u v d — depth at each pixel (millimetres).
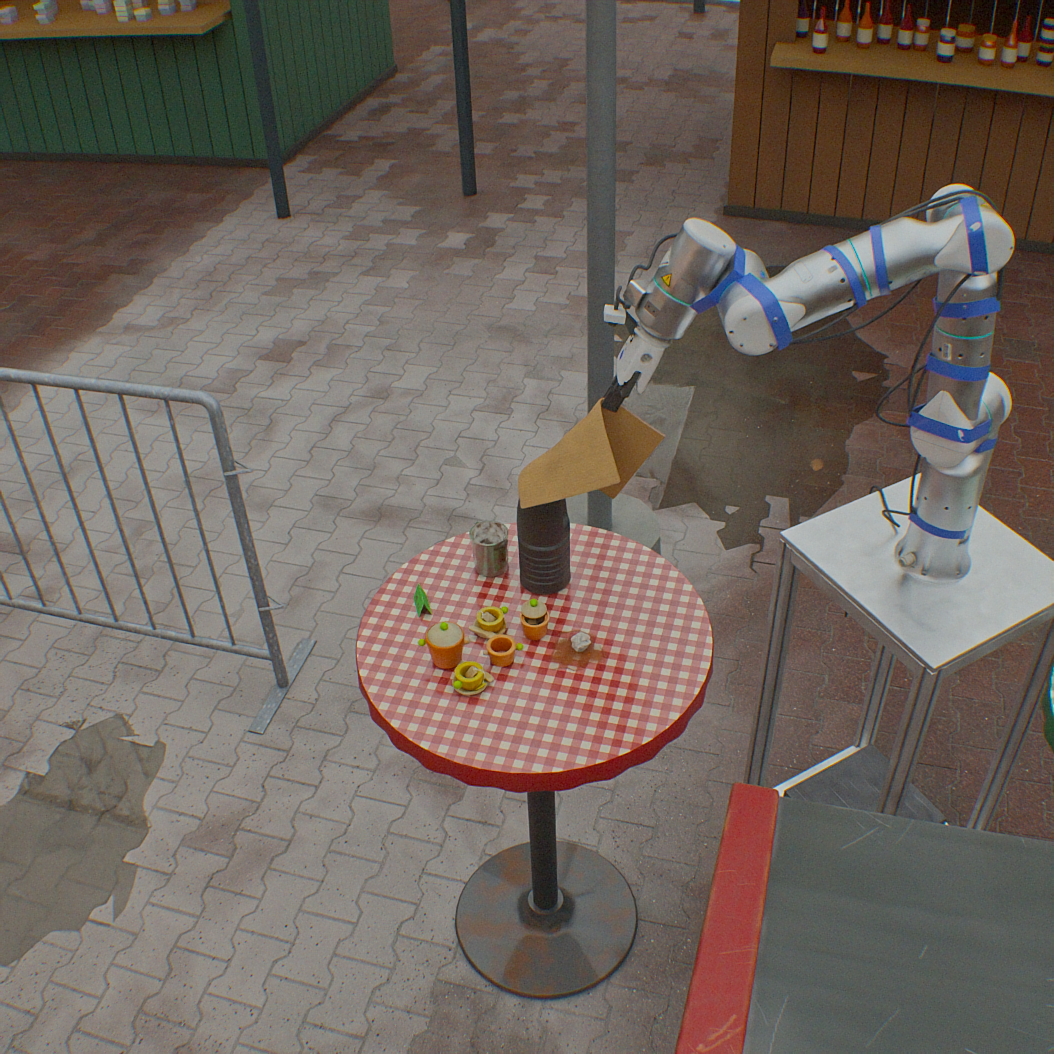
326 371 5029
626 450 2139
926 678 2085
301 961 2809
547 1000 2715
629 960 2793
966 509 2132
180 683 3576
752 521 4127
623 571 2351
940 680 2099
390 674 2143
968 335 1856
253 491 4354
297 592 3899
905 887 444
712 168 6771
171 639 3546
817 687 3491
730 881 438
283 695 3518
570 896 2903
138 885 2989
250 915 2916
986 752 3260
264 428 4693
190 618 3810
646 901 2925
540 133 7315
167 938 2861
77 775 3290
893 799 2316
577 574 2347
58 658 3674
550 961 2769
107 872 3022
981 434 1979
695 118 7489
